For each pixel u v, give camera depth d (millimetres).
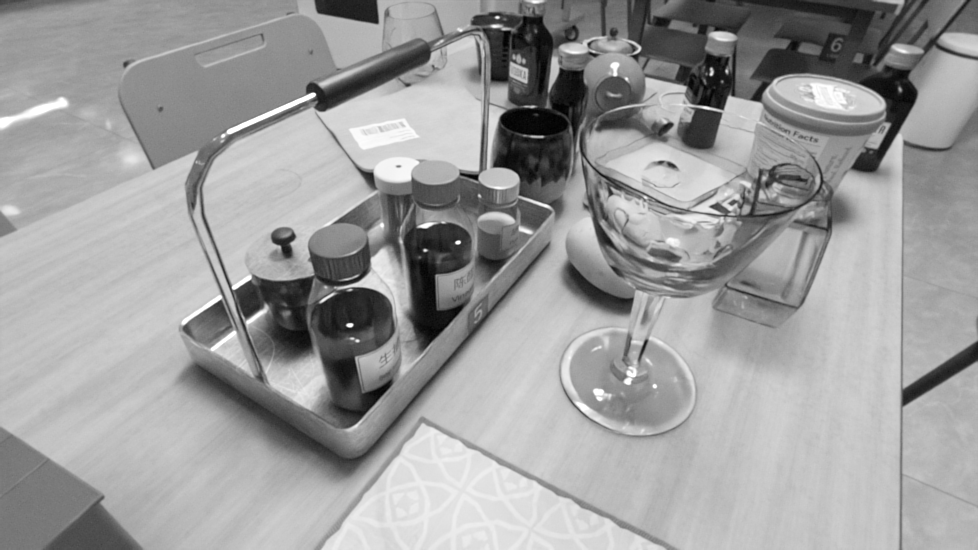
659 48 1956
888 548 308
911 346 1461
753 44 3489
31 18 3434
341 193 579
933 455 1204
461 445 350
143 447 342
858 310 462
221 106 784
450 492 325
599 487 331
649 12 2342
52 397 369
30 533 222
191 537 301
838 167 539
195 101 751
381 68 330
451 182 350
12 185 1934
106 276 466
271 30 833
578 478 335
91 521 237
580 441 356
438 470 336
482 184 444
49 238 504
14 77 2691
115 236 509
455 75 785
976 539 1063
